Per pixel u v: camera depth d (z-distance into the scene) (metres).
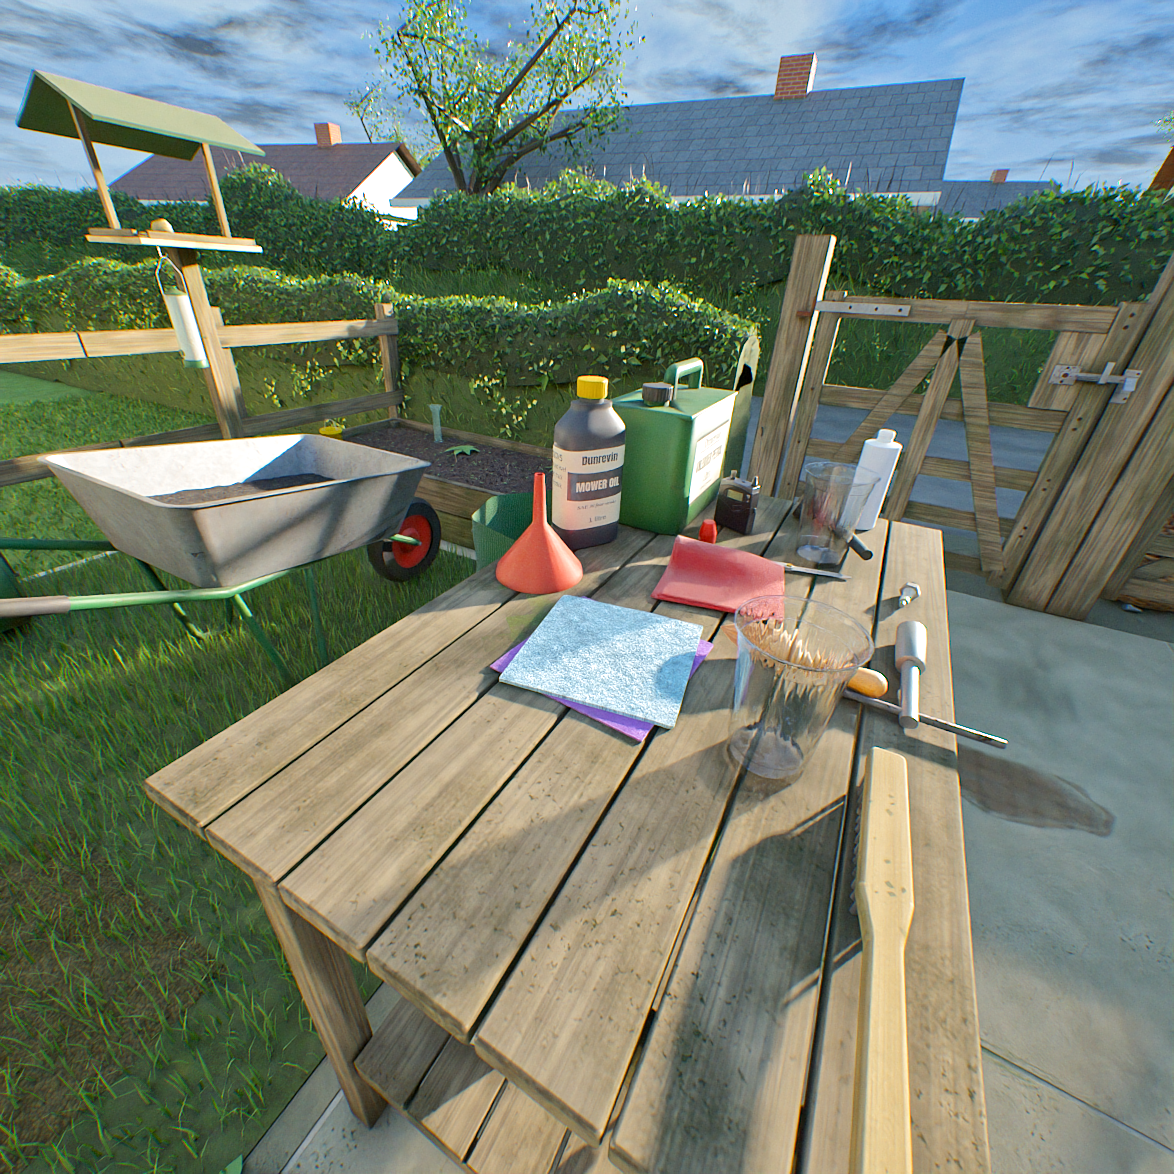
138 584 2.026
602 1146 0.641
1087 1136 0.840
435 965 0.318
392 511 1.698
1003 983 1.015
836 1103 0.273
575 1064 0.281
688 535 0.868
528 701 0.516
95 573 2.160
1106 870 1.224
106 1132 0.777
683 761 0.459
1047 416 1.931
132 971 0.966
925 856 0.392
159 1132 0.799
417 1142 0.800
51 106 1.647
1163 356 1.749
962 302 1.914
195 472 1.664
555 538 0.707
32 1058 0.858
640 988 0.312
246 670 1.687
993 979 1.020
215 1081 0.848
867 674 0.528
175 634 1.826
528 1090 0.280
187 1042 0.872
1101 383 1.810
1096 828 1.319
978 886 1.176
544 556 0.693
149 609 1.950
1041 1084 0.893
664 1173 0.249
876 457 0.854
